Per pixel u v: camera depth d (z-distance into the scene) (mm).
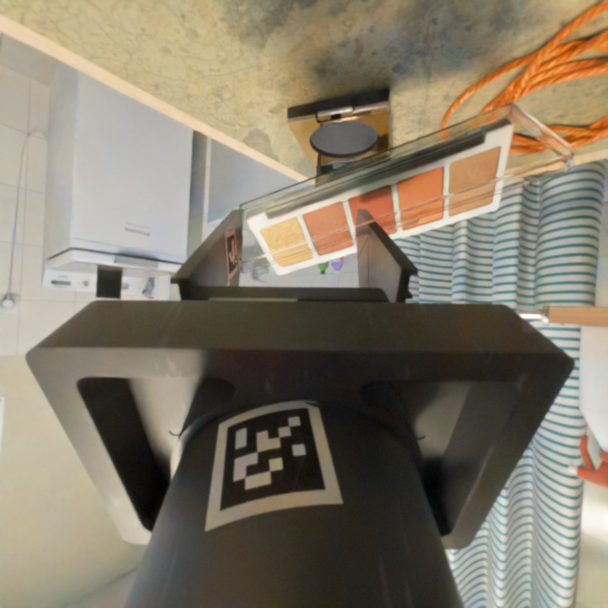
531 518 831
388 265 94
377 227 118
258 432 54
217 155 1576
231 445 53
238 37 166
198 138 1686
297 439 52
